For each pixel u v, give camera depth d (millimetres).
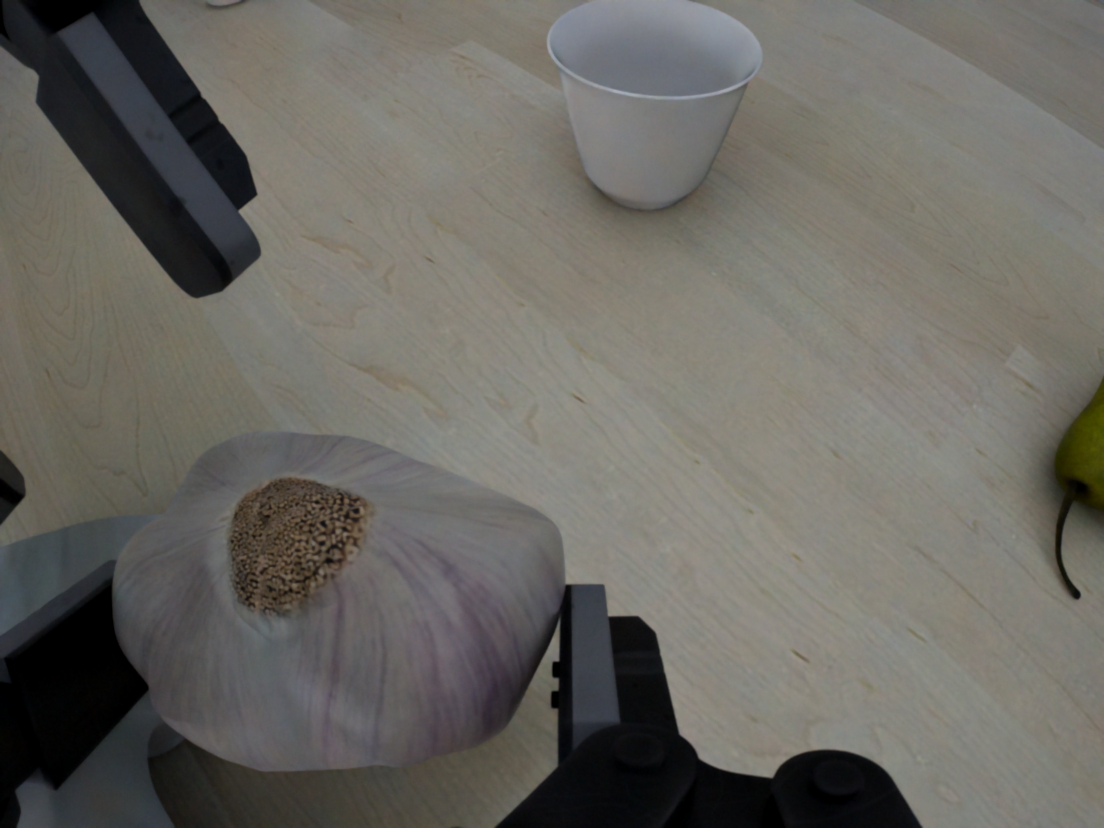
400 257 234
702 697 156
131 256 241
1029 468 186
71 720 79
